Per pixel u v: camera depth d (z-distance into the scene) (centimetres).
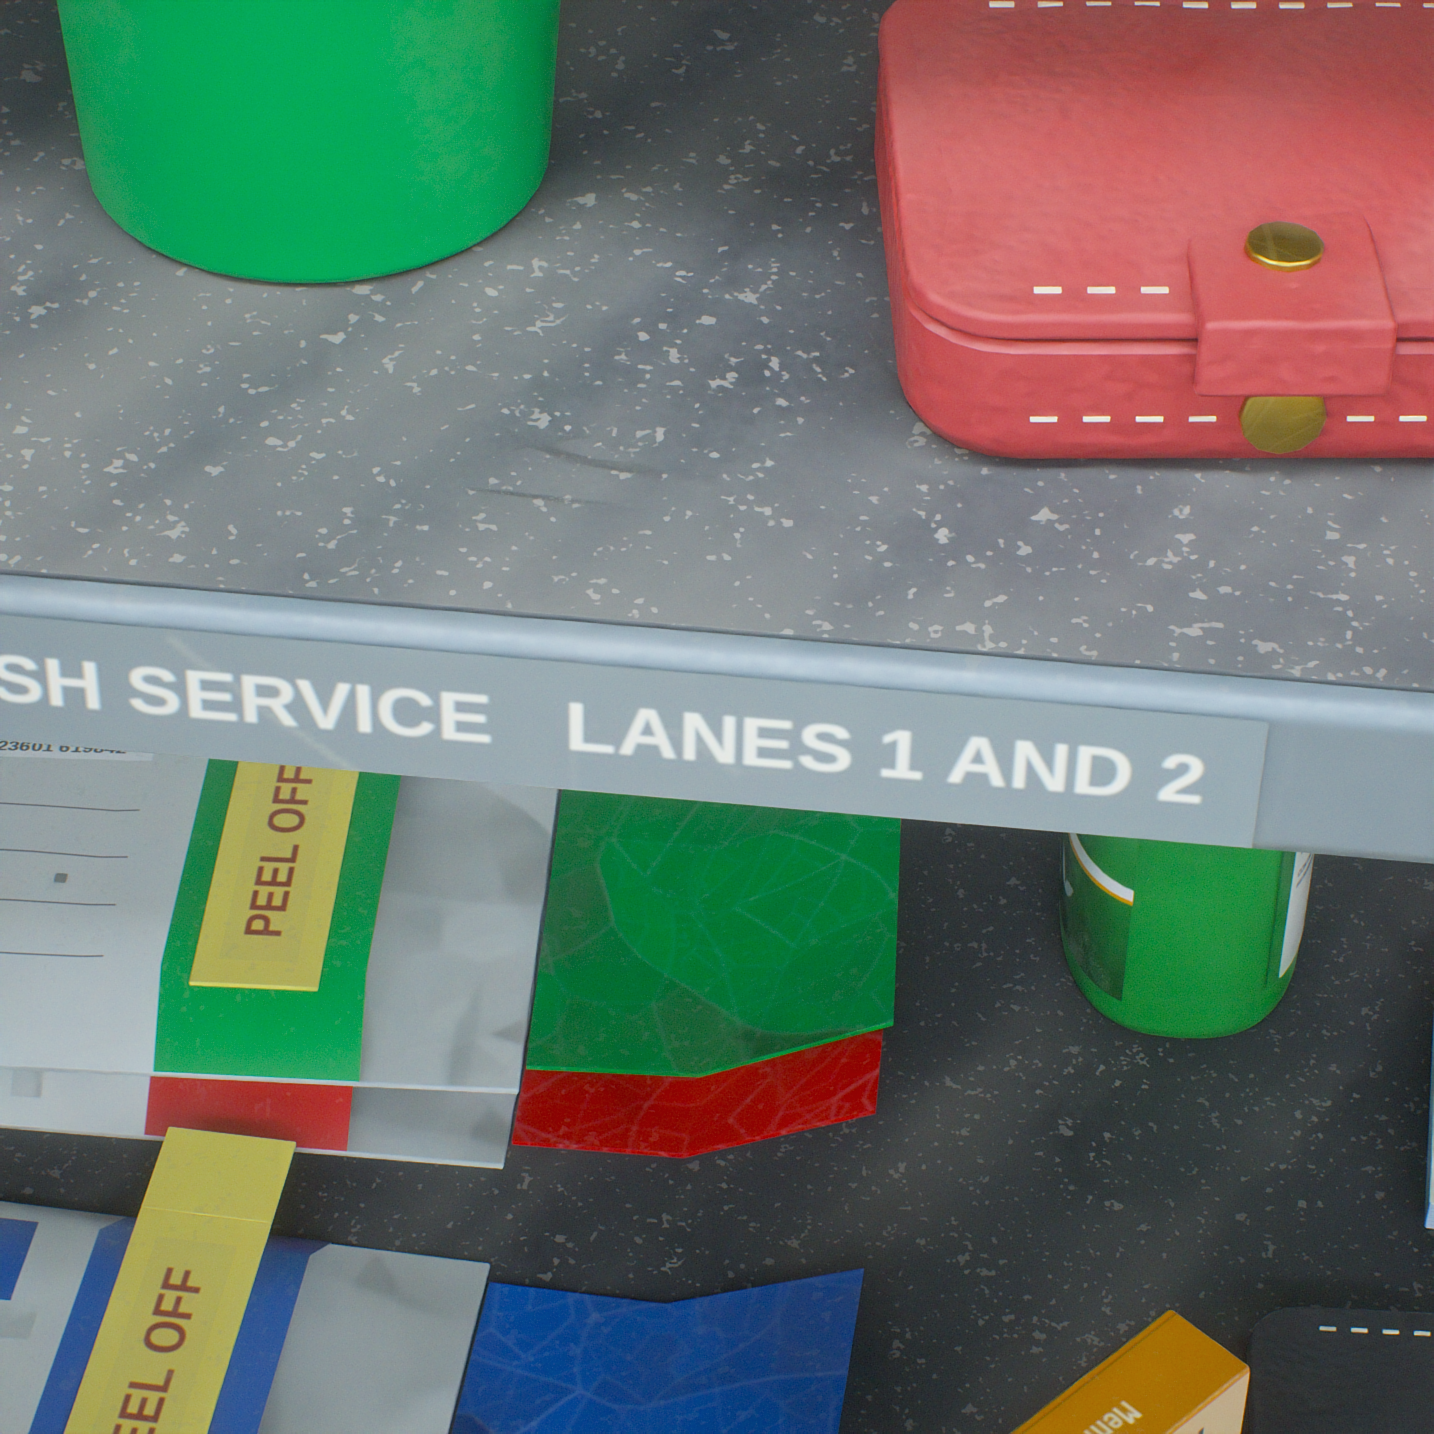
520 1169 83.0
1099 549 45.7
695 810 88.4
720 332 48.7
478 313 48.9
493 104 48.6
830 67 53.4
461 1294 80.2
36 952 83.0
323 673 44.8
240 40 46.7
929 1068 85.4
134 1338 77.1
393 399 47.5
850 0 54.7
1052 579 45.2
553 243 50.1
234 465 46.5
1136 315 45.3
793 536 45.7
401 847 87.5
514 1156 83.2
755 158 51.7
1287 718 43.9
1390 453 46.7
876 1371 79.1
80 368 47.9
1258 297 45.2
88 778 87.1
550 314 48.9
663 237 50.2
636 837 87.7
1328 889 89.9
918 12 50.2
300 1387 78.3
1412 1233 82.2
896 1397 78.6
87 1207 81.9
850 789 45.1
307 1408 77.9
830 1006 82.2
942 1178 83.0
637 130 52.1
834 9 54.5
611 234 50.3
